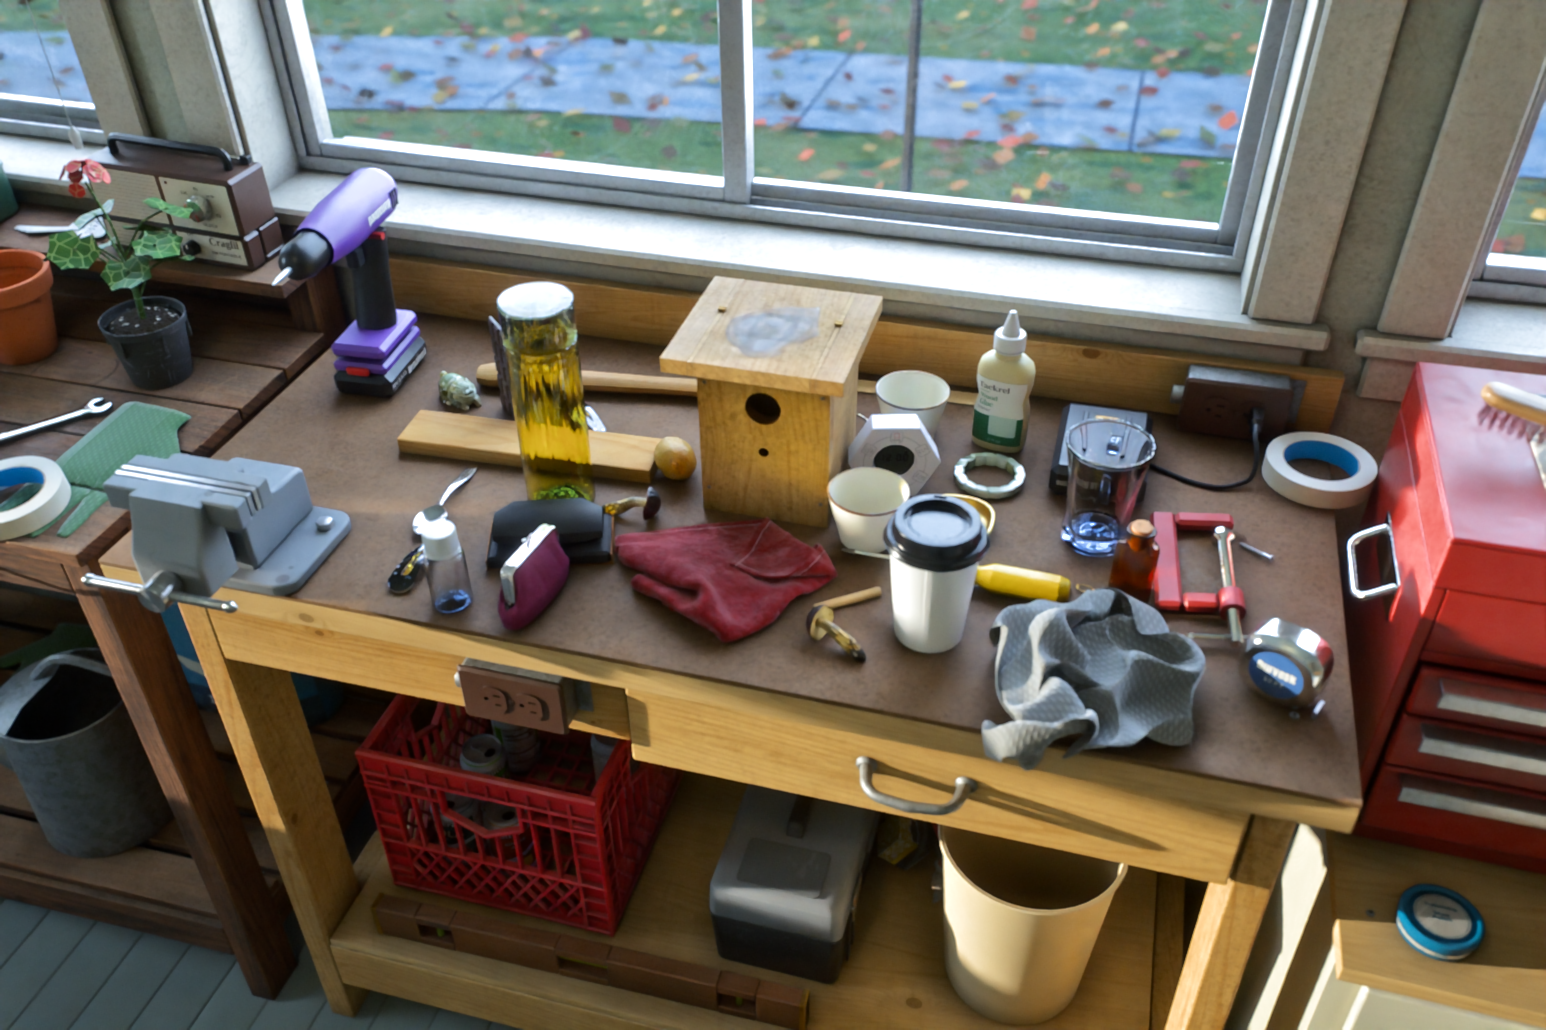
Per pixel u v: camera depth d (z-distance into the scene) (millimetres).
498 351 1504
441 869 1874
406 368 1611
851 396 1391
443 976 1765
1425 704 1194
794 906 1641
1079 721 1082
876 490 1358
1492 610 1131
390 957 1777
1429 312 1416
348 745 2088
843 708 1181
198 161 1661
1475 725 1199
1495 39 1247
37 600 2376
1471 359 1420
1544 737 1187
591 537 1325
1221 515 1358
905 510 1181
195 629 1452
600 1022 1724
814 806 1760
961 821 1269
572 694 1329
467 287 1713
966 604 1202
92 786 1847
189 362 1666
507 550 1330
